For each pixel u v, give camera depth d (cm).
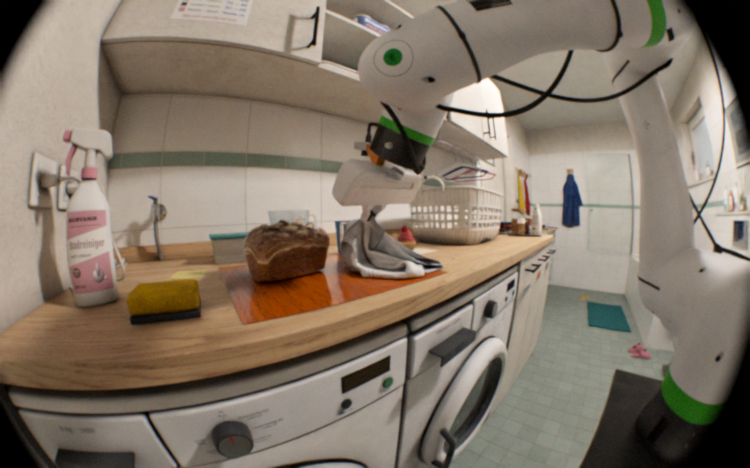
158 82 44.1
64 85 12.2
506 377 85.2
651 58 9.2
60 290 18.4
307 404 24.7
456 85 21.5
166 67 39.2
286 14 45.9
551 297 242.0
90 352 10.0
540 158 292.3
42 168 12.3
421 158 39.0
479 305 52.1
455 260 57.8
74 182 23.8
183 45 33.9
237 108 69.0
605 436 12.6
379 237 49.6
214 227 68.7
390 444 36.8
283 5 44.6
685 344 7.6
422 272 41.5
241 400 19.7
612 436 11.8
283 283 38.7
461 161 160.2
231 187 71.4
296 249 41.0
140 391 13.5
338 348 28.4
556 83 19.6
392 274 41.2
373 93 23.8
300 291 34.5
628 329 118.6
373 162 44.9
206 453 16.0
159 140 53.6
